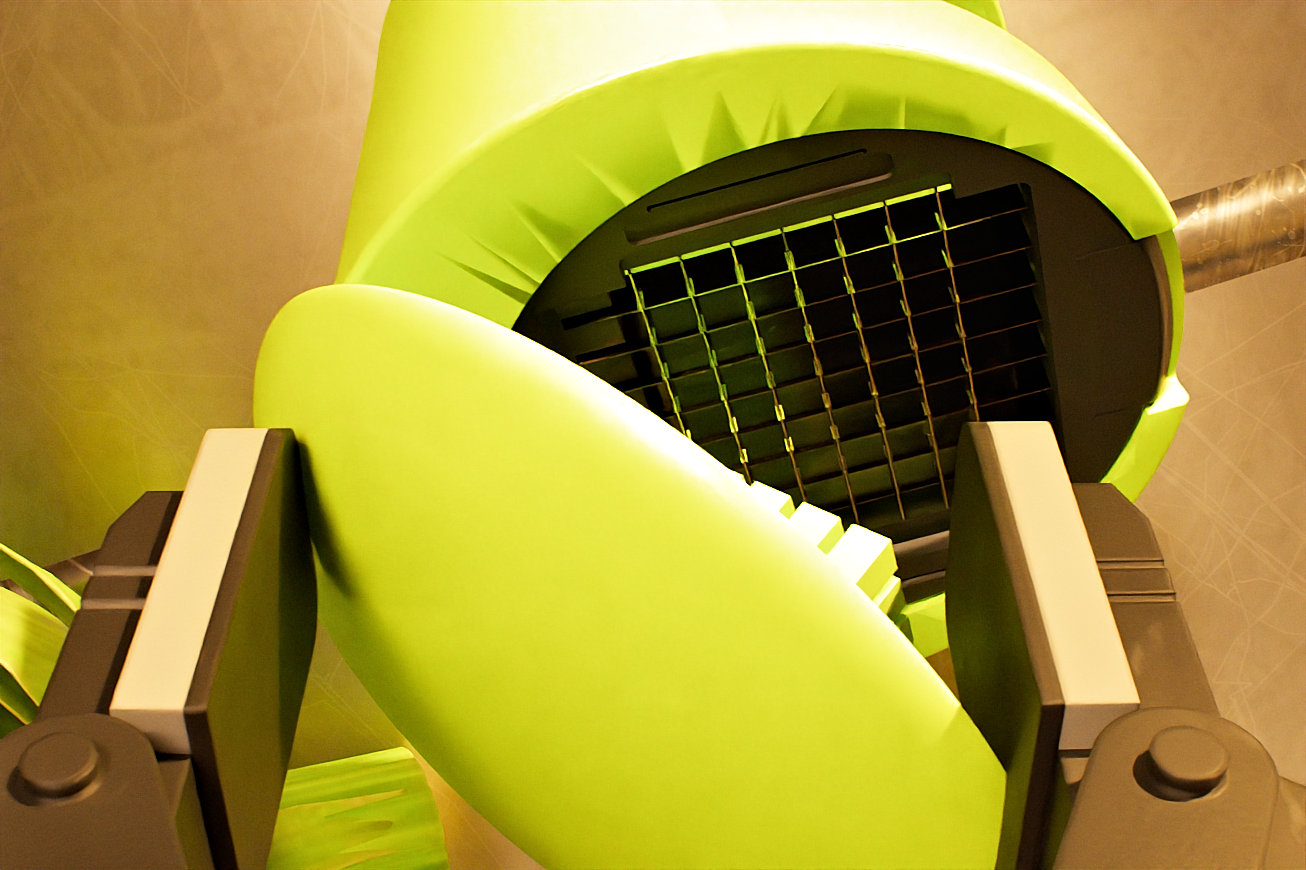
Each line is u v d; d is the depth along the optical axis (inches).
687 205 6.46
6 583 12.21
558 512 5.20
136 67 11.37
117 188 11.55
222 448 5.78
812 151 6.31
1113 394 7.29
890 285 7.14
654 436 5.05
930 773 5.14
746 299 6.86
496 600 5.48
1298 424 10.97
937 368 7.31
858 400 7.30
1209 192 10.74
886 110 6.19
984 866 5.35
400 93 7.21
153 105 11.41
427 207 6.29
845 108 6.17
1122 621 5.22
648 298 6.87
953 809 5.21
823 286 6.95
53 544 12.12
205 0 11.23
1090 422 7.39
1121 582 5.37
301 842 10.85
